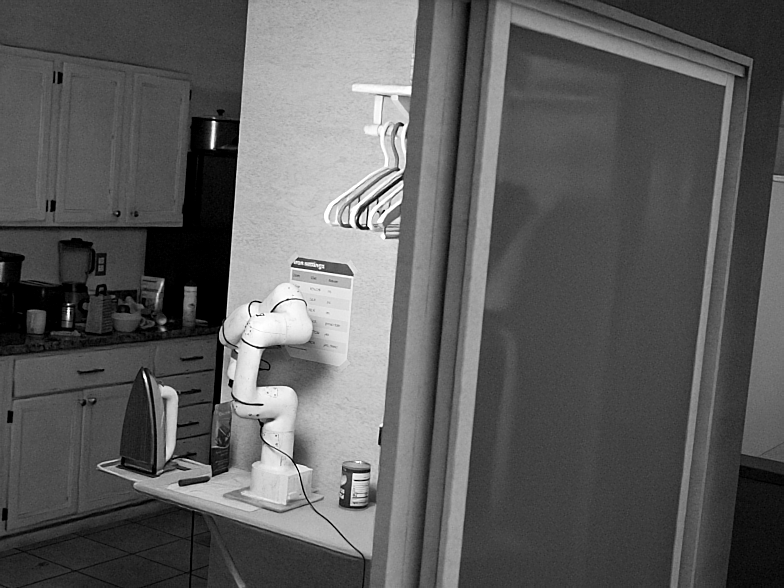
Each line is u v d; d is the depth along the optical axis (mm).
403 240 1750
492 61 1718
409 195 1741
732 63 2492
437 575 1800
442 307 1824
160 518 5862
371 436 3270
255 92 3446
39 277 5851
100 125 5629
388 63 3191
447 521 1786
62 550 5295
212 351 6027
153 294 6185
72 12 5811
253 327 2985
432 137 1741
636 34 2082
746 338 2775
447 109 1764
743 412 2828
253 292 3479
